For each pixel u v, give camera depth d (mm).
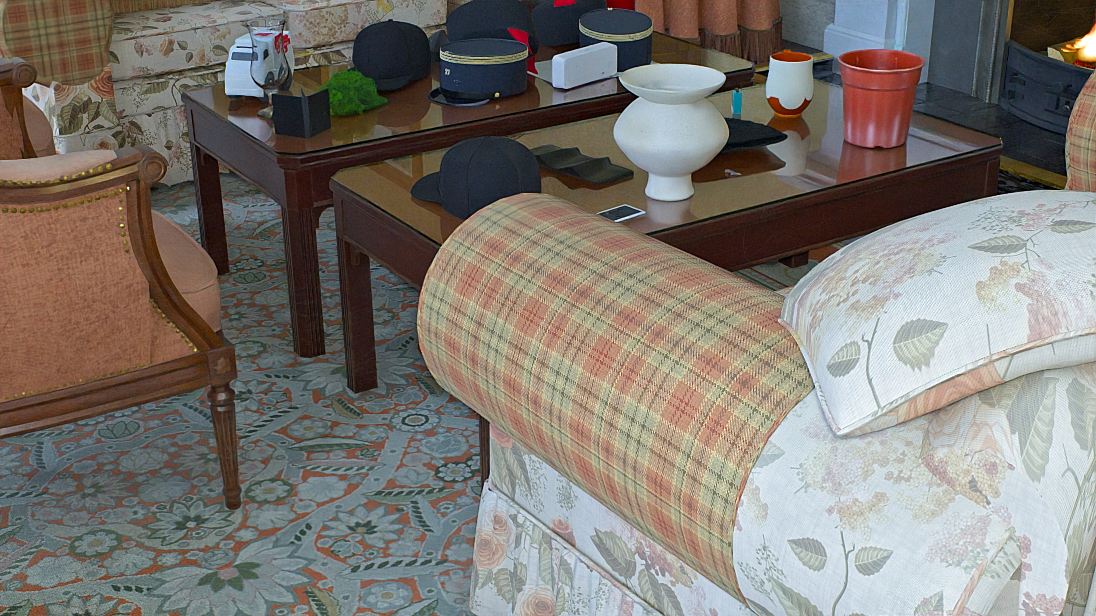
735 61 3452
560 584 1972
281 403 2826
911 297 1279
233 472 2447
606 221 1873
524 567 2050
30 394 2200
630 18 3422
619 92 3217
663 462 1541
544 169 2740
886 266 1344
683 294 1644
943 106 4591
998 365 1240
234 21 3947
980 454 1294
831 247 3539
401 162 2786
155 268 2216
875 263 1363
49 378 2202
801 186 2638
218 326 2382
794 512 1404
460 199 2467
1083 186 2669
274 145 2891
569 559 1958
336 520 2441
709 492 1487
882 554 1327
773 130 2813
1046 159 4103
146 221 2172
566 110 3131
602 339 1647
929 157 2782
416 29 3301
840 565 1357
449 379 1922
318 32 4116
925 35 4780
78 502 2501
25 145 2683
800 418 1443
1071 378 1279
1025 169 3797
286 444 2678
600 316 1670
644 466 1567
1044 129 4361
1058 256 1259
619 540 1870
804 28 5362
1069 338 1229
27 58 3562
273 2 4151
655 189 2563
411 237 2457
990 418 1298
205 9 3997
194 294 2319
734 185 2647
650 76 2573
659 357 1583
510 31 3254
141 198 2159
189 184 4010
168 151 3917
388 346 3055
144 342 2262
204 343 2323
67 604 2231
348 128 2991
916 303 1271
